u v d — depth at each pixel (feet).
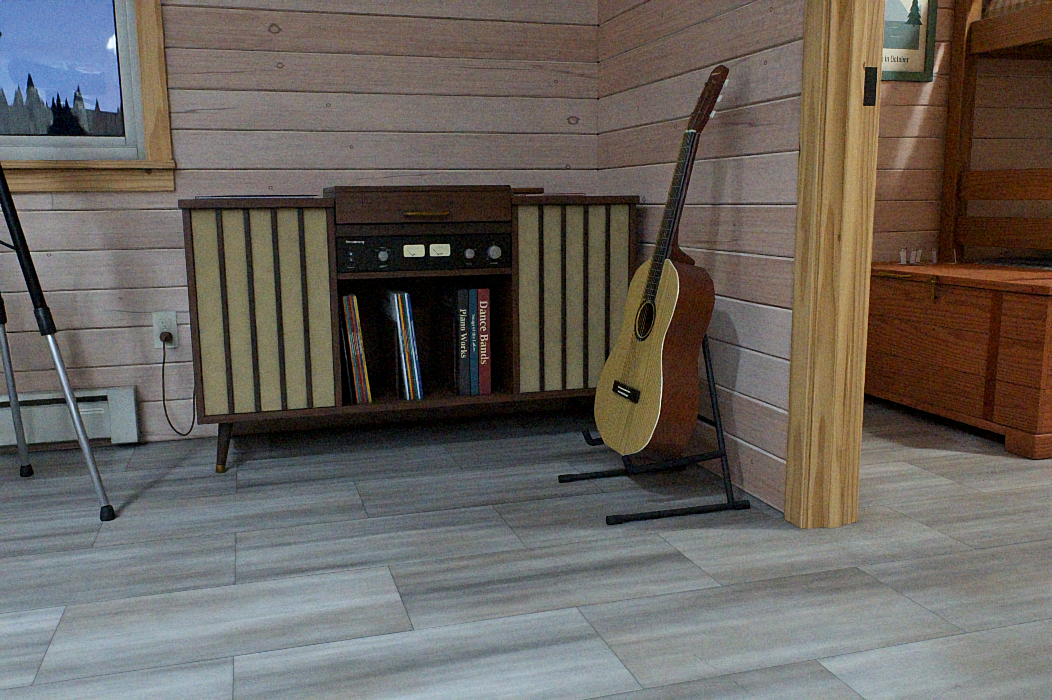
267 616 5.507
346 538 6.770
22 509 7.496
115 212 9.105
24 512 7.422
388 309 9.193
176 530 6.974
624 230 9.138
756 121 7.216
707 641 5.138
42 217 8.926
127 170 9.035
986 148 11.970
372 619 5.452
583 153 10.403
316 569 6.204
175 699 4.597
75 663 4.969
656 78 8.880
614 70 9.847
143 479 8.277
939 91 11.626
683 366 7.077
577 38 10.171
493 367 9.749
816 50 6.337
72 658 5.024
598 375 9.308
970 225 11.444
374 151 9.733
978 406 9.208
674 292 7.025
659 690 4.631
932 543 6.555
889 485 7.880
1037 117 12.124
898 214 11.743
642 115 9.234
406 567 6.221
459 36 9.798
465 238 8.675
